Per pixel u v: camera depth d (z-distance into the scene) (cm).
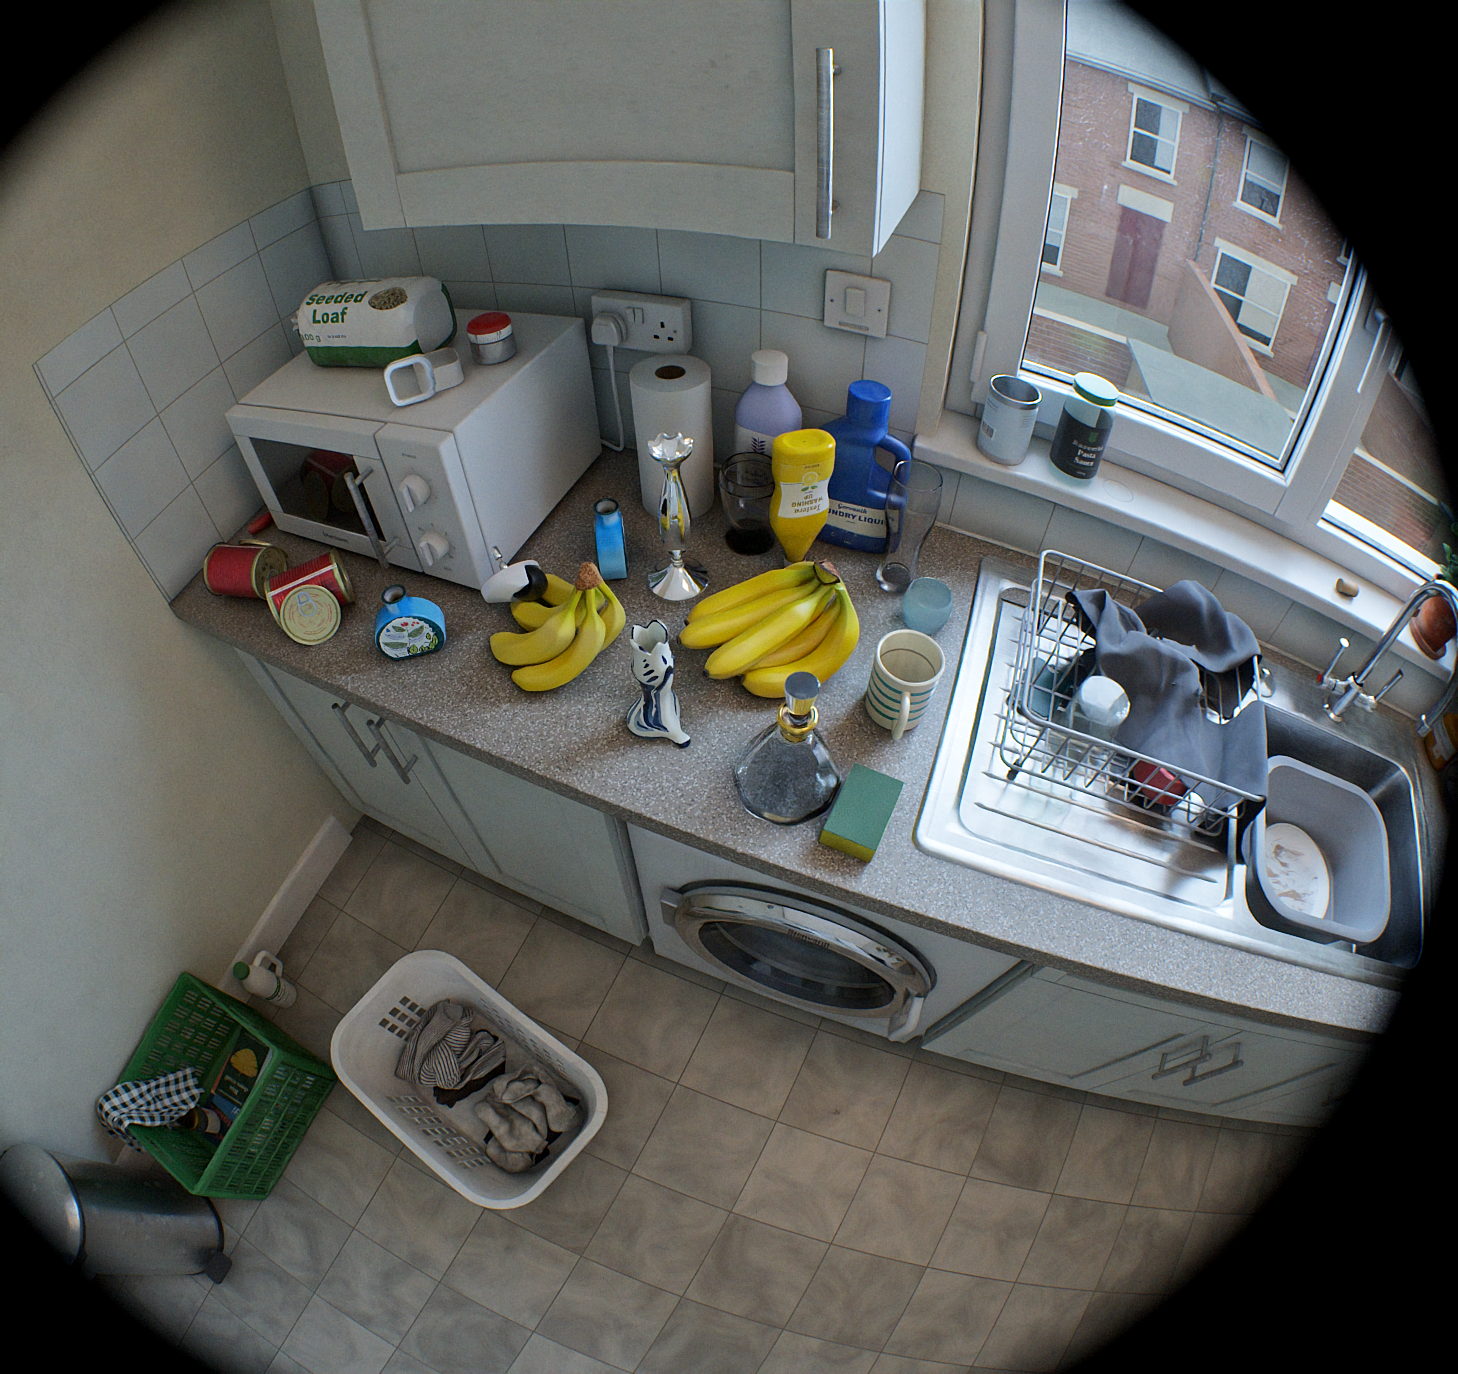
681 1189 124.5
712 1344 100.1
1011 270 77.9
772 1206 120.2
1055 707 84.9
